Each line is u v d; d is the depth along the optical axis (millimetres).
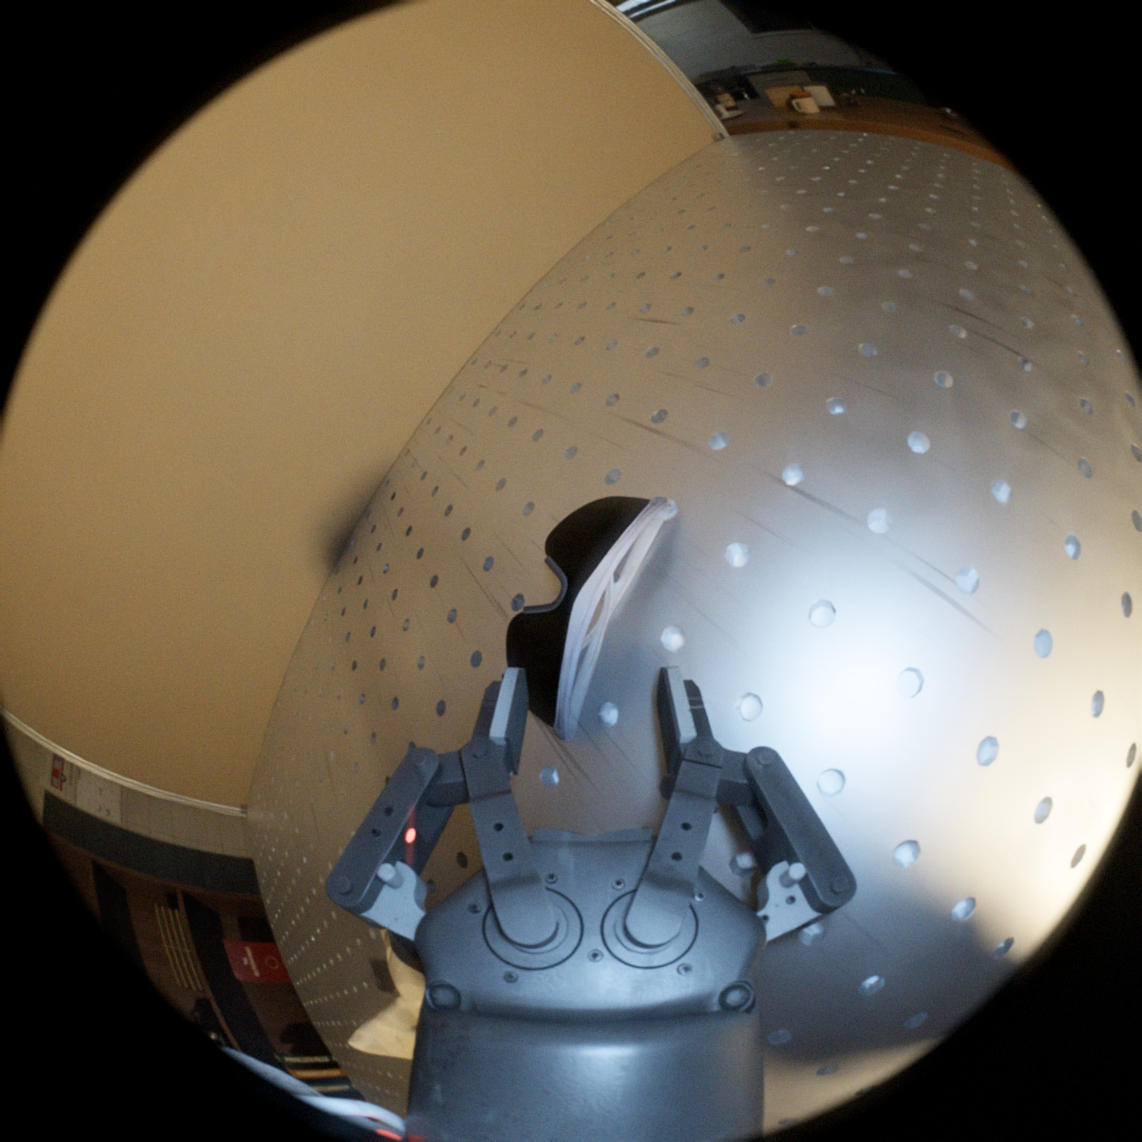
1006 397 105
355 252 332
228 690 511
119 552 296
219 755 542
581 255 443
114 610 311
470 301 455
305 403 407
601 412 284
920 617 123
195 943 328
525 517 292
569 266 447
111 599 303
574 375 325
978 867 62
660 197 401
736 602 178
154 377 245
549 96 278
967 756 89
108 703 326
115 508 271
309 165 211
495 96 251
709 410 225
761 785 96
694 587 194
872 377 163
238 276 256
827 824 117
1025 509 95
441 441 443
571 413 306
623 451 256
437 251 388
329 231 294
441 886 217
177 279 196
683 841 80
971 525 115
